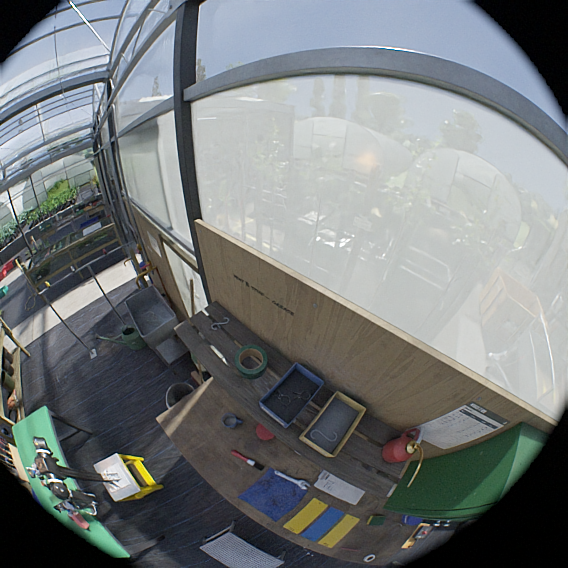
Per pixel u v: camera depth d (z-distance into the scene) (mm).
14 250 3576
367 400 435
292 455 751
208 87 370
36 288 2108
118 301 2640
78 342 1914
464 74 80
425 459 330
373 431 406
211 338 690
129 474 657
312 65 213
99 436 1053
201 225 627
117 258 3560
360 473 304
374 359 362
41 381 1208
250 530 589
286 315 516
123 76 720
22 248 3929
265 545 433
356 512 393
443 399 254
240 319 749
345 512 410
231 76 314
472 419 193
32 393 981
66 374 1478
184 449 734
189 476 1005
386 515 310
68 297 2547
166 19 294
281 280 464
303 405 474
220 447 777
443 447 267
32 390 1015
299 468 685
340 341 414
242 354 606
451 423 242
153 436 1262
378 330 327
